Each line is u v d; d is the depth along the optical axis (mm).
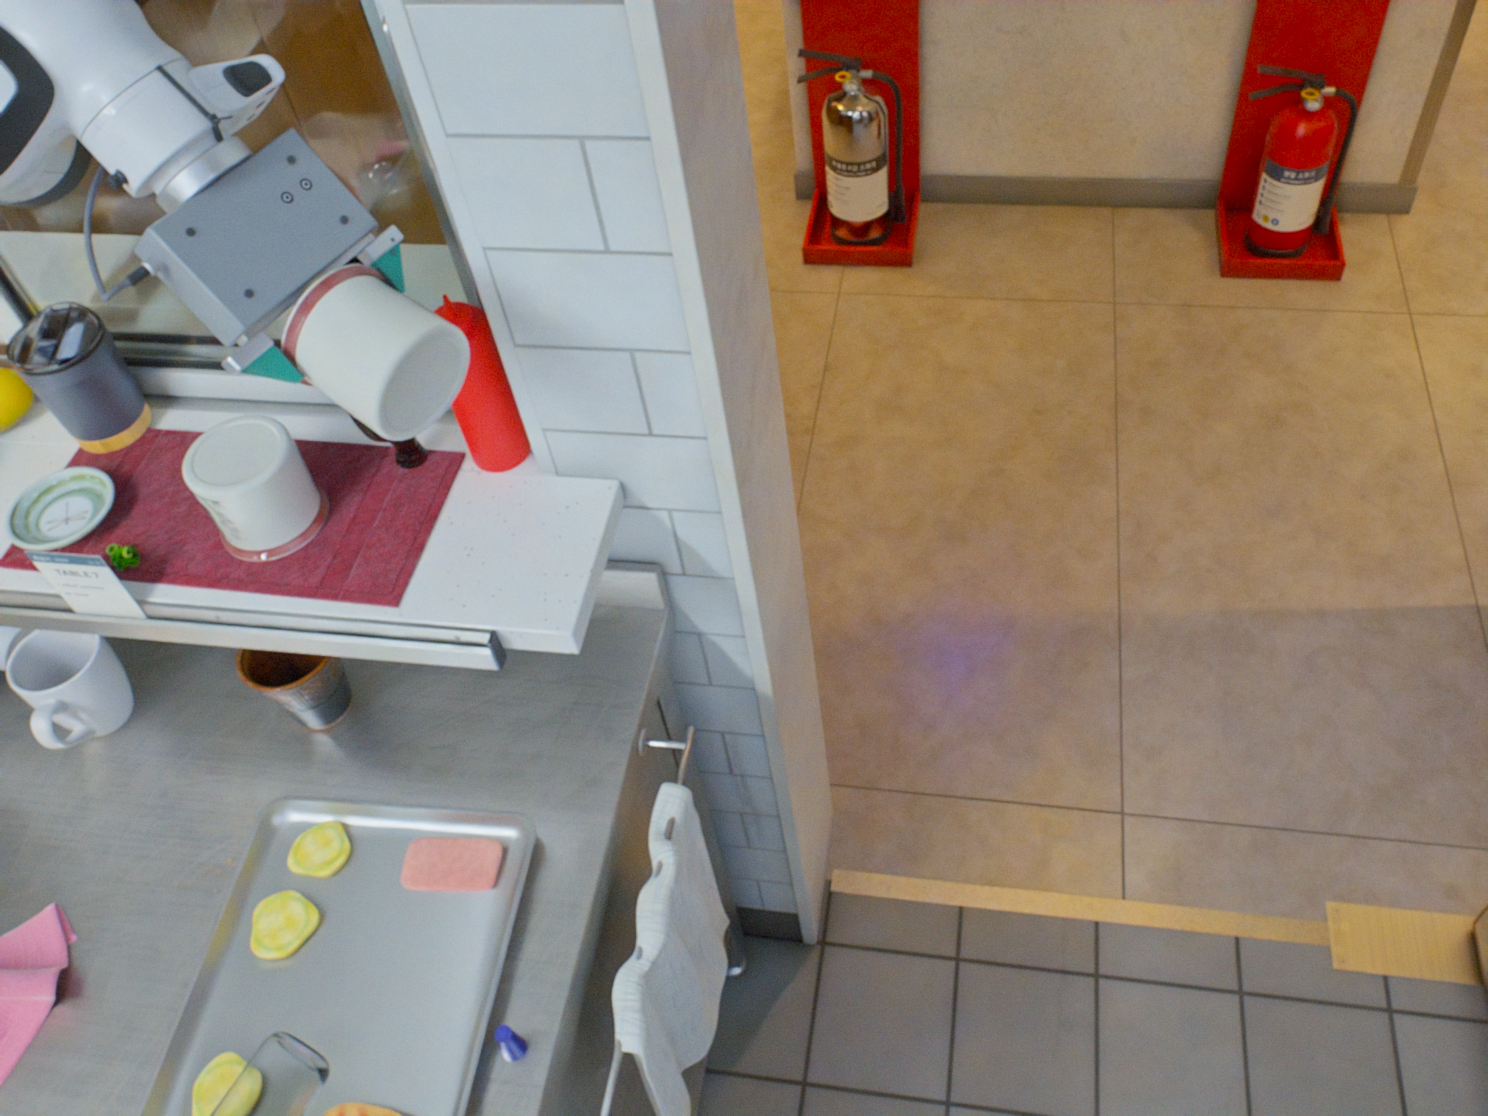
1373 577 2279
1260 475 2451
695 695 1446
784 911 1870
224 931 1105
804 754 1686
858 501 2494
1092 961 1887
